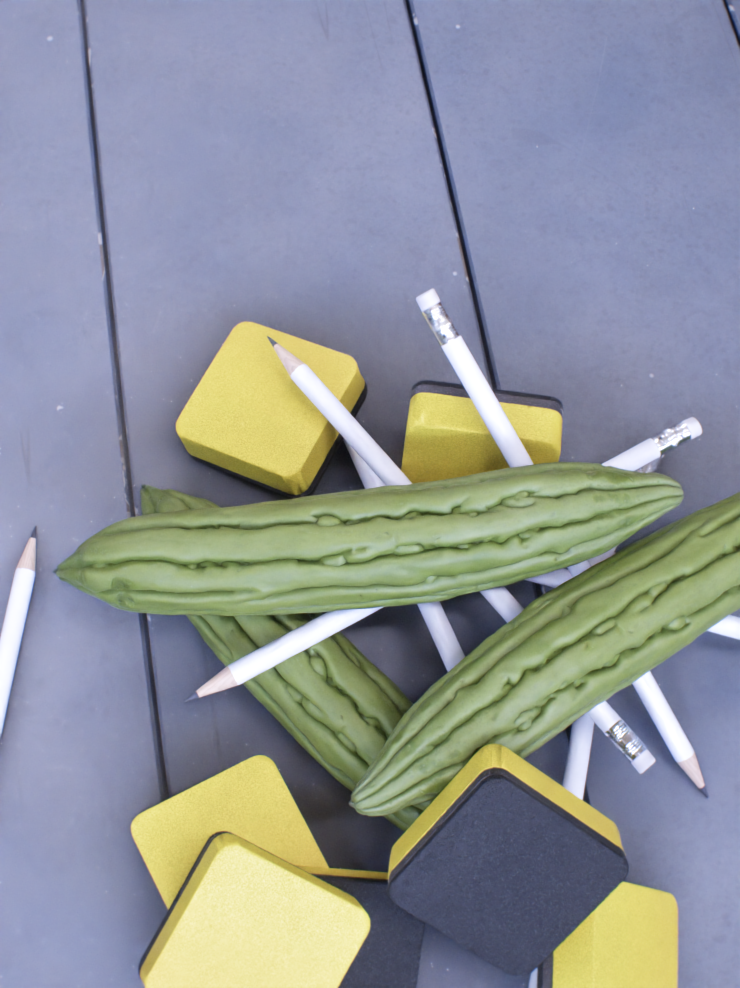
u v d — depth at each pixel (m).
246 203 0.558
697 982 0.453
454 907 0.402
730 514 0.452
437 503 0.429
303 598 0.436
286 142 0.569
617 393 0.530
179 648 0.492
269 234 0.553
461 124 0.573
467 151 0.568
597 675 0.420
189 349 0.534
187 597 0.440
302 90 0.578
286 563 0.432
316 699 0.451
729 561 0.442
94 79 0.580
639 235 0.555
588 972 0.407
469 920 0.403
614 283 0.547
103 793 0.474
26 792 0.473
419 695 0.487
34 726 0.481
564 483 0.432
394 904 0.429
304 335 0.537
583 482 0.433
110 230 0.553
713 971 0.454
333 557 0.431
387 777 0.412
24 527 0.508
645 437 0.524
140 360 0.532
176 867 0.446
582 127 0.574
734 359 0.536
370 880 0.429
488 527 0.426
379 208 0.558
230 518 0.440
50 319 0.538
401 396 0.528
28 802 0.472
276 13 0.593
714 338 0.539
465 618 0.498
